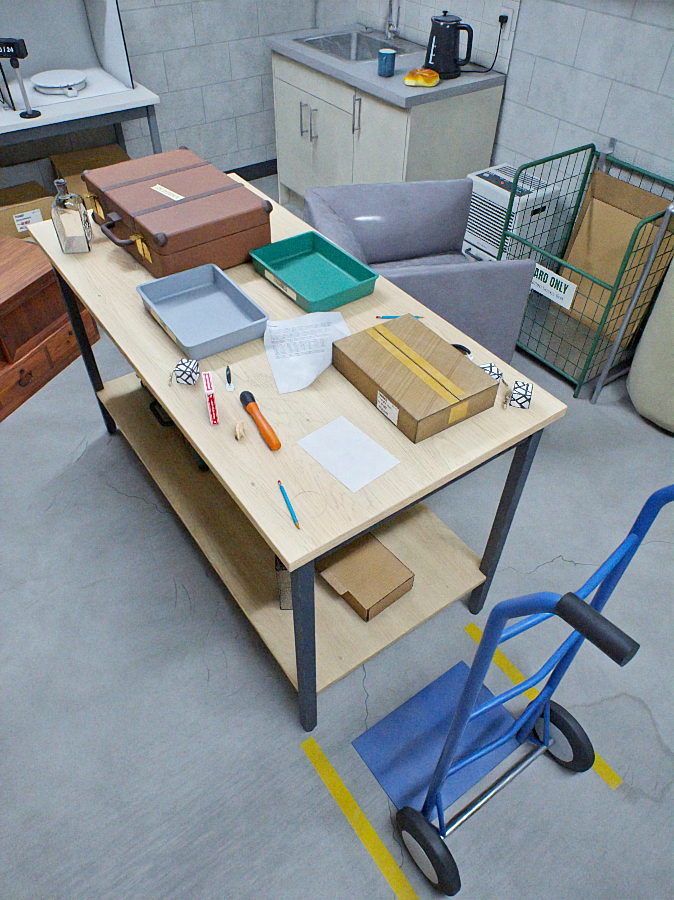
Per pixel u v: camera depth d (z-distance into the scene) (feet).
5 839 5.067
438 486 4.098
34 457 8.005
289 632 5.576
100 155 10.811
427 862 4.612
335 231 7.372
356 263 5.606
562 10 8.527
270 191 13.568
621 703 5.905
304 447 4.221
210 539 6.267
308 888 4.866
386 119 9.459
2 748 5.551
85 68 10.566
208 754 5.540
